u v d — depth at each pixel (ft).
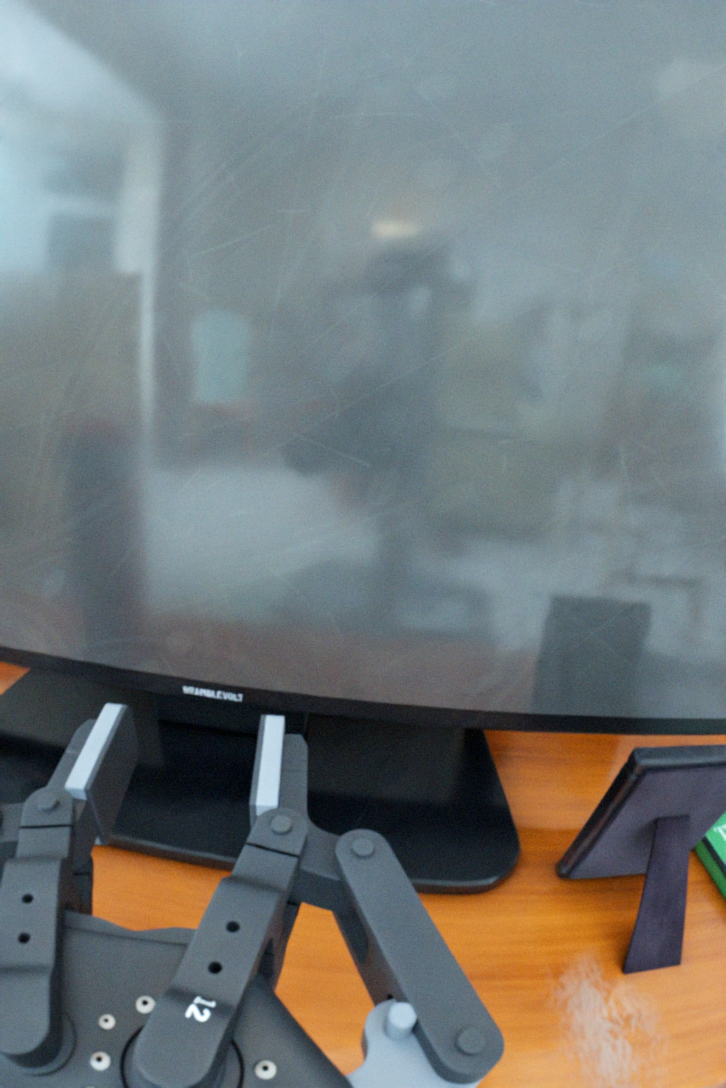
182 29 0.684
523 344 0.873
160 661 1.154
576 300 0.838
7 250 0.846
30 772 1.089
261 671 1.143
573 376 0.886
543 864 1.049
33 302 0.884
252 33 0.689
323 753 1.292
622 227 0.783
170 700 1.301
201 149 0.776
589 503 0.966
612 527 0.980
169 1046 0.194
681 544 0.982
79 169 0.789
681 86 0.666
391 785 1.207
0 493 1.032
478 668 1.108
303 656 1.122
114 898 0.881
